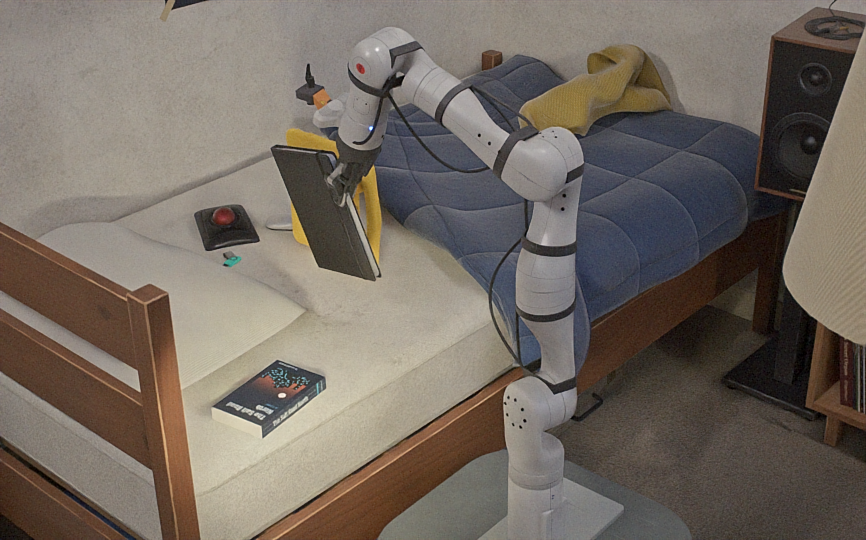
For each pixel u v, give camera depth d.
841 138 0.812
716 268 3.074
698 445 2.983
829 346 2.866
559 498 2.166
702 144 3.098
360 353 2.334
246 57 3.077
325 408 2.202
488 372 2.527
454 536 2.265
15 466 2.338
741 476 2.878
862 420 2.837
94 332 1.915
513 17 3.659
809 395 2.900
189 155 3.040
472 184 2.859
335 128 3.065
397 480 2.358
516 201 2.767
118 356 1.891
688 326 3.452
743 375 3.183
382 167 2.888
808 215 0.850
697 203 2.885
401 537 2.266
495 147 1.887
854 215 0.796
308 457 2.192
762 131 2.840
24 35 2.618
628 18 3.392
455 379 2.449
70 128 2.769
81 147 2.806
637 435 3.022
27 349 2.100
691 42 3.287
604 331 2.763
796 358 3.104
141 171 2.948
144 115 2.905
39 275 1.971
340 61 3.318
